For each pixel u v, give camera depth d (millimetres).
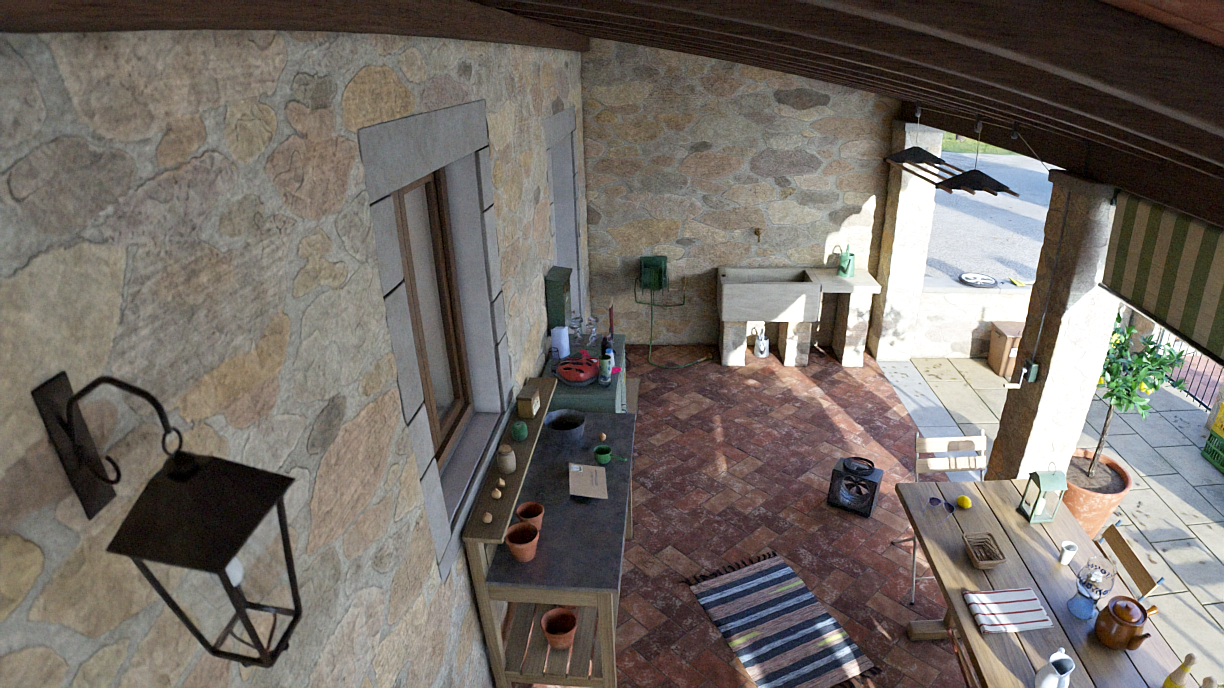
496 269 2886
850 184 5708
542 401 3277
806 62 2717
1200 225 2083
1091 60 699
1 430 581
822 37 1217
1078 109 1212
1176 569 3204
